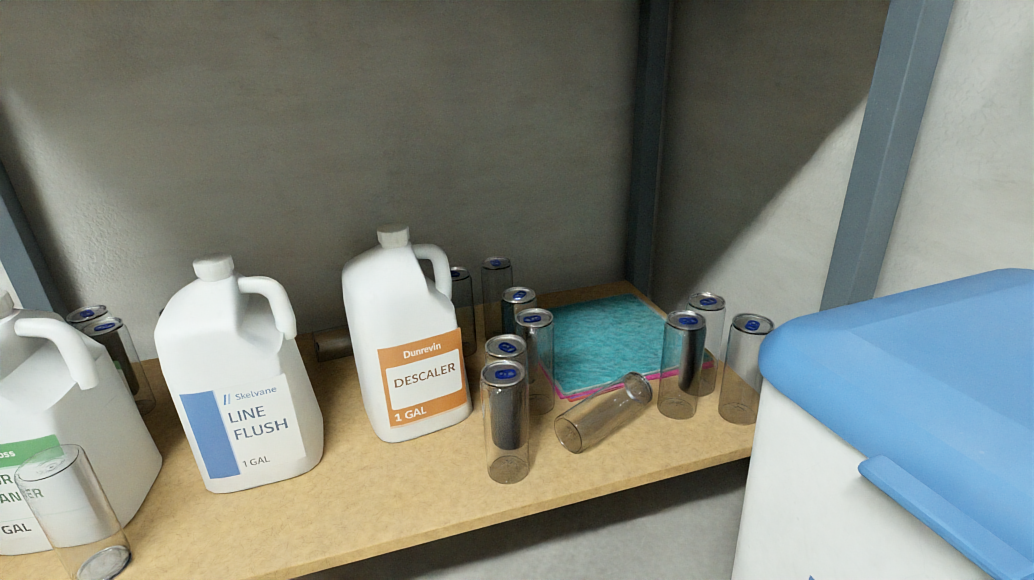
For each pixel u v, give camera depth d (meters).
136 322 1.024
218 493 0.717
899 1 0.556
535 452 0.763
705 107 1.022
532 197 1.147
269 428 0.691
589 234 1.222
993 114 0.565
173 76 0.885
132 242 0.967
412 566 0.855
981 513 0.266
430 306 0.725
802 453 0.380
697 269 1.130
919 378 0.329
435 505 0.685
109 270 0.975
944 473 0.283
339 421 0.840
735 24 0.911
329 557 0.625
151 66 0.872
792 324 0.403
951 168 0.614
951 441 0.288
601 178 1.174
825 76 0.756
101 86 0.864
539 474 0.725
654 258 1.296
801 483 0.387
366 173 1.032
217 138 0.939
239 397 0.662
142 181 0.933
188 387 0.639
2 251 0.865
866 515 0.338
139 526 0.673
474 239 1.149
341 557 0.630
